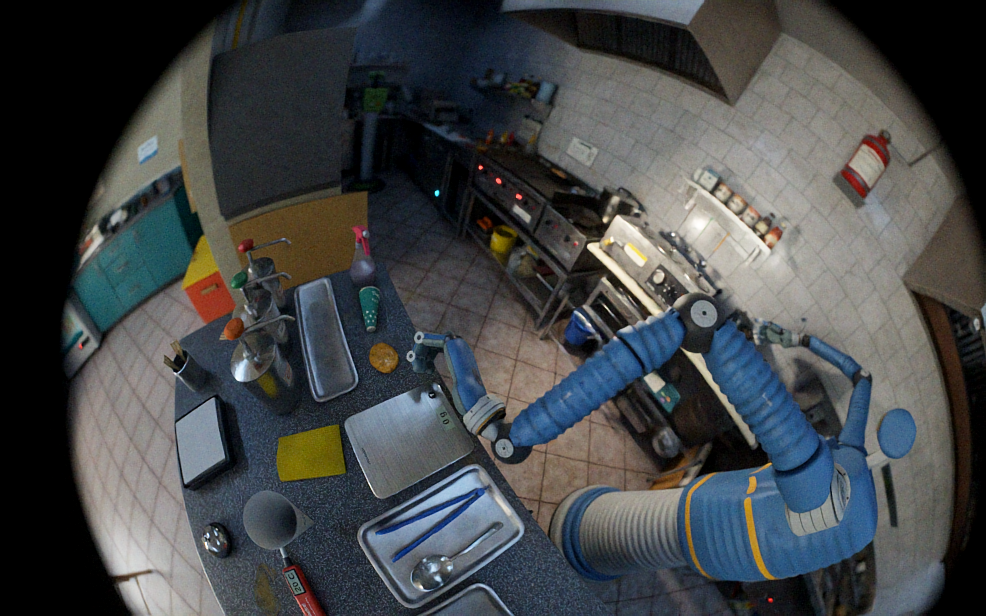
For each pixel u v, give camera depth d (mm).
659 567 776
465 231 2378
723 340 354
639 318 1422
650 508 876
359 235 573
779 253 1053
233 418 371
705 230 1374
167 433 549
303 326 571
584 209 1578
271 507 251
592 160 1733
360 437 491
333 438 470
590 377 434
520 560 483
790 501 285
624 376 425
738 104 760
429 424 568
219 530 217
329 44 337
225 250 747
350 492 435
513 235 2218
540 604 434
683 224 1471
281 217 895
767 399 317
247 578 212
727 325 360
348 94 1716
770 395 314
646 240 1148
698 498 631
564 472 1554
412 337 691
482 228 2271
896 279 435
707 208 1296
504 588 437
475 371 546
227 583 170
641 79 1083
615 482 1628
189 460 231
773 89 519
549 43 1289
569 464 1595
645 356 405
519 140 2148
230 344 440
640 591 1228
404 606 347
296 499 372
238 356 317
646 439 1916
